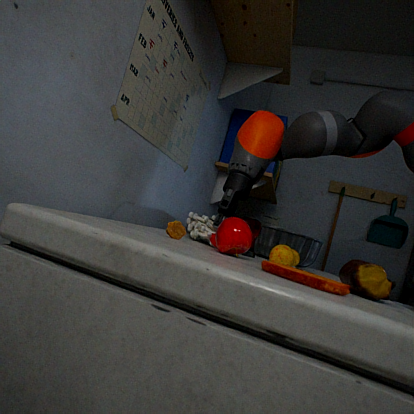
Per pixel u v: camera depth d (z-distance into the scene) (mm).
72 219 401
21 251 414
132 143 788
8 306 395
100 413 345
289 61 1195
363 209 2210
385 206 2175
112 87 658
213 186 1608
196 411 318
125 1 628
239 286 322
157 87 829
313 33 2295
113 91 665
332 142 840
